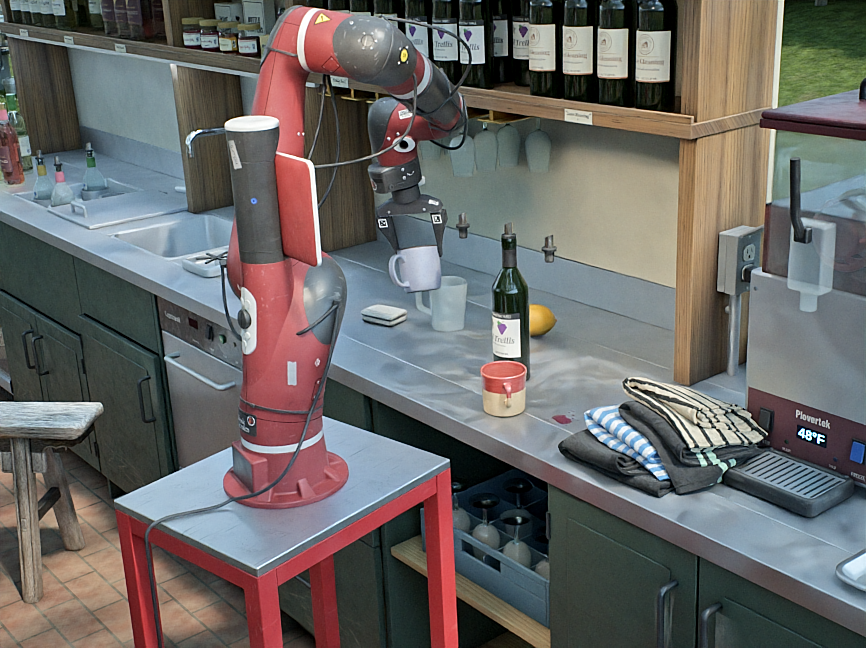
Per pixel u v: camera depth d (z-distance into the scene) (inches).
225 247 134.67
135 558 76.82
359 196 131.88
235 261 78.84
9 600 131.89
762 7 85.69
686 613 73.11
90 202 156.63
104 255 133.43
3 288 167.14
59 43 168.70
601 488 75.86
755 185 90.23
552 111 94.09
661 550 73.47
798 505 71.24
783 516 71.50
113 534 144.69
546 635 88.70
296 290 73.36
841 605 63.14
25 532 129.83
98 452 150.57
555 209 110.39
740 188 89.12
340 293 74.11
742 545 68.51
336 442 83.10
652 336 101.58
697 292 88.76
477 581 95.38
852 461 73.18
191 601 129.79
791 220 68.29
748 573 67.73
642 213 101.96
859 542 68.41
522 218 114.35
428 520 80.87
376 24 75.02
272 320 72.49
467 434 86.01
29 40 186.72
